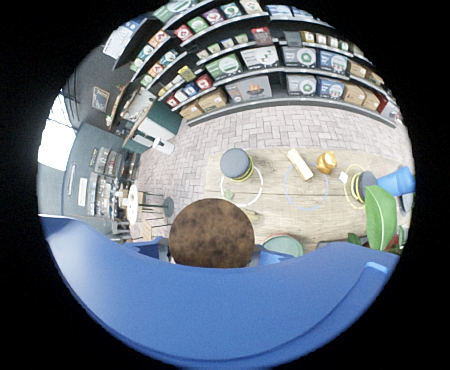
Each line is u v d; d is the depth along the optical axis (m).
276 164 0.372
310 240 0.261
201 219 0.065
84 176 1.457
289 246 0.270
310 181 0.303
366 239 0.101
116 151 2.697
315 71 0.443
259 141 1.260
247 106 1.348
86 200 1.519
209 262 0.055
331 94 0.608
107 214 2.332
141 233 2.324
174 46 0.481
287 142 1.092
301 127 1.027
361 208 0.169
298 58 0.412
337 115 0.748
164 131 1.907
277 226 0.329
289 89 0.897
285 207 0.330
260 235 0.349
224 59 0.664
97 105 0.828
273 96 1.110
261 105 1.275
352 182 0.205
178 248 0.053
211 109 1.549
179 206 1.678
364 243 0.108
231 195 0.426
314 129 0.937
